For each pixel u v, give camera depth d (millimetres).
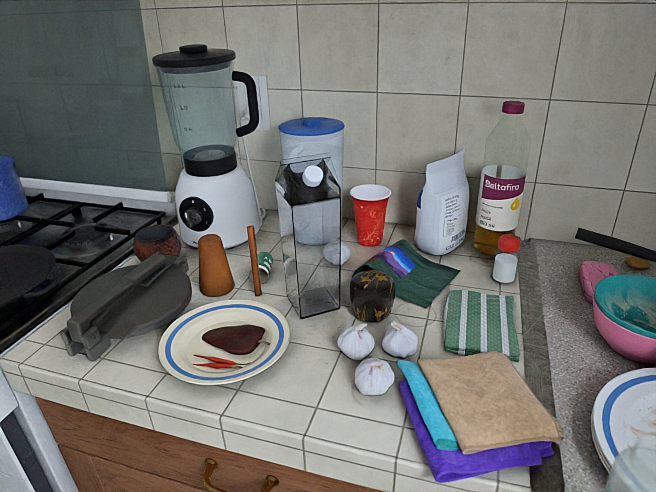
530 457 511
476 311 749
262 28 948
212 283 809
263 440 581
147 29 1022
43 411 767
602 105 833
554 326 728
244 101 1028
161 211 1094
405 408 595
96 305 701
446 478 502
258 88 1003
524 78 851
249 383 640
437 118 929
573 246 947
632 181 875
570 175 904
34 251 899
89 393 652
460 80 885
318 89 973
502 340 686
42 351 705
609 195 899
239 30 964
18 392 751
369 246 966
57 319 774
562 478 501
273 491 673
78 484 856
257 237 1015
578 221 940
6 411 733
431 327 735
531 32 814
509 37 827
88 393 652
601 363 654
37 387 688
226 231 943
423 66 892
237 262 924
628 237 925
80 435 767
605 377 630
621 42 780
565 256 914
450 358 630
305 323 752
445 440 512
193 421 607
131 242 1020
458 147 943
